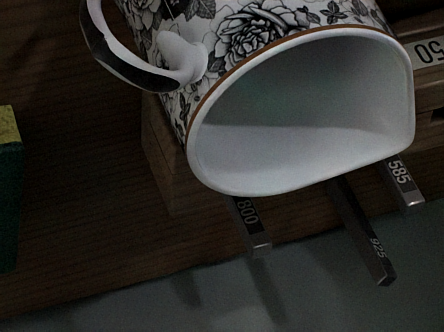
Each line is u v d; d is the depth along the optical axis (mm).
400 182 434
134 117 455
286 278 585
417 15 466
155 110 426
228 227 547
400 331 571
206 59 325
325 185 531
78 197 484
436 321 576
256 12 322
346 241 603
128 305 568
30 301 534
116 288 574
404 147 379
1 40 395
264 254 416
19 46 401
